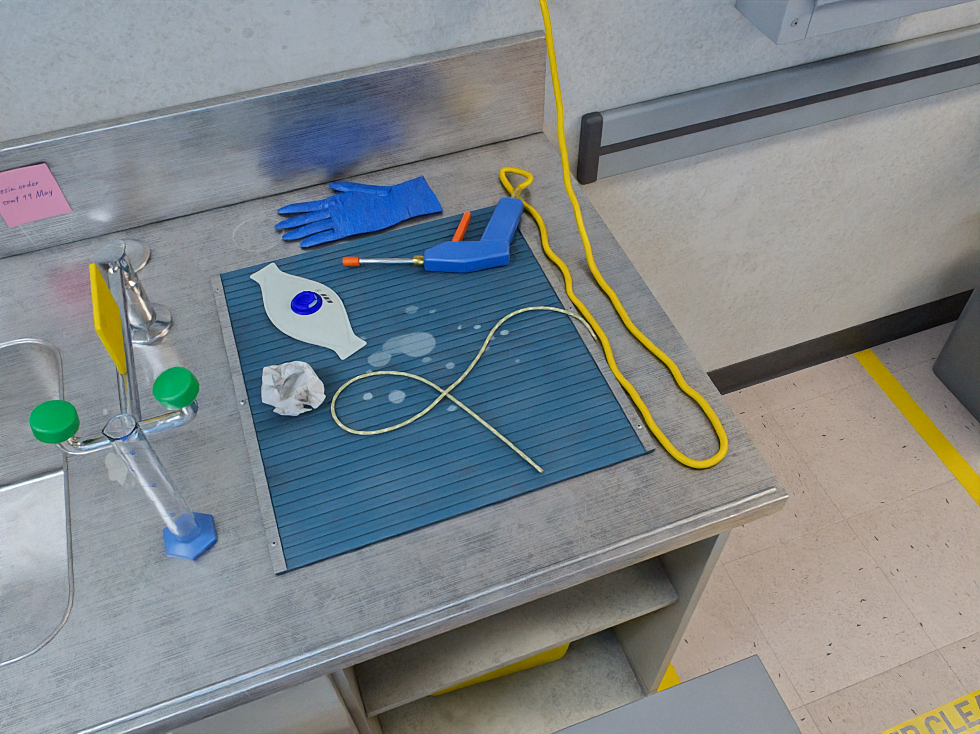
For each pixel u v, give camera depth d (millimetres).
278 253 1053
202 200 1092
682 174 1408
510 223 1044
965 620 1664
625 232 1468
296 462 853
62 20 890
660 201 1440
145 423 760
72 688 717
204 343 961
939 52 1373
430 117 1119
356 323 969
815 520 1807
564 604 1154
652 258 1550
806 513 1818
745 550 1765
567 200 1111
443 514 814
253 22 963
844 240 1729
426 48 1066
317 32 999
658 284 1617
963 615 1671
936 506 1825
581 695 1467
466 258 1003
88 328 977
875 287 1919
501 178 1130
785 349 1983
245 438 870
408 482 835
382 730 1434
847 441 1934
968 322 1889
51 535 1075
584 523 811
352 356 940
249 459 861
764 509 830
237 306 991
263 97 1013
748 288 1738
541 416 885
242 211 1104
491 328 962
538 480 836
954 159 1652
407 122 1113
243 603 764
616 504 823
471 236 1060
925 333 2137
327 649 734
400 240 1057
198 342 962
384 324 968
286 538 799
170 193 1067
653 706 881
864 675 1599
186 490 839
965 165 1680
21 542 1069
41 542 1069
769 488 829
